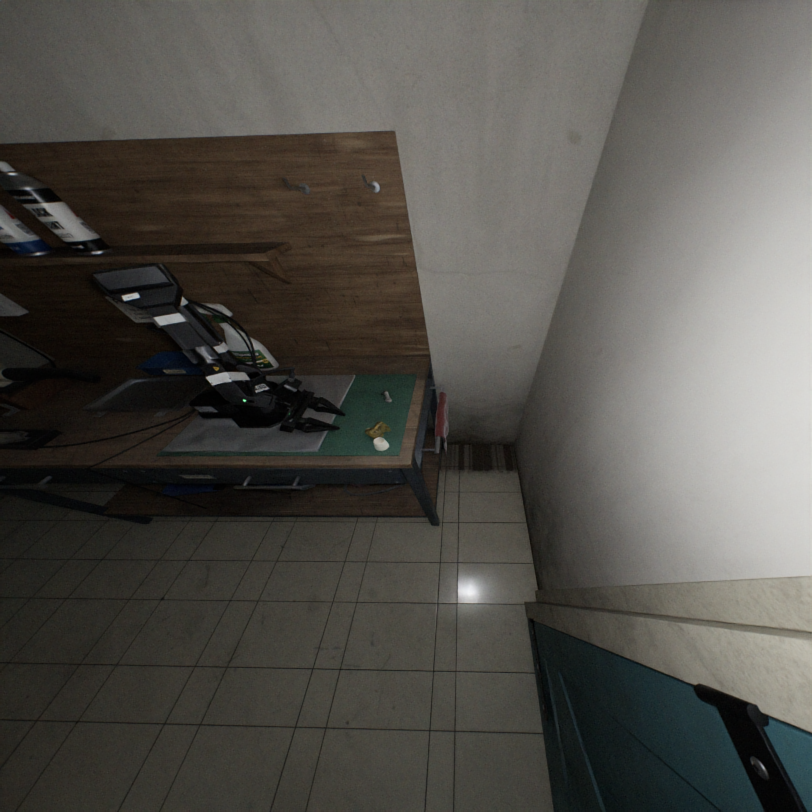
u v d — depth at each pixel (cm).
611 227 54.4
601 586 59.6
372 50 47.4
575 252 72.4
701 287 33.7
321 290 83.5
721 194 31.0
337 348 103.3
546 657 80.2
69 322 94.5
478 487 149.6
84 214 67.2
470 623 105.8
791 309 24.4
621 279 51.1
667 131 39.2
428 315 92.5
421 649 100.5
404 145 57.4
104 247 66.8
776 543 25.8
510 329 97.0
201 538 132.4
